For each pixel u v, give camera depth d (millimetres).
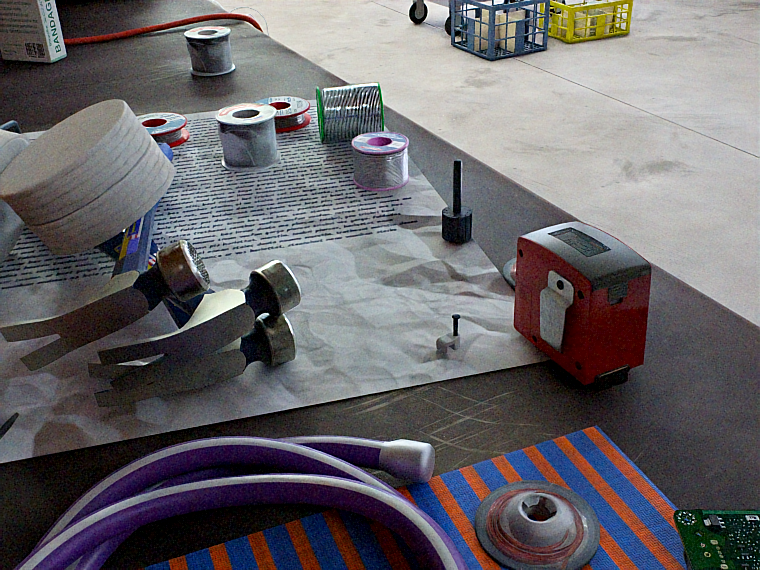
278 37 4772
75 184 513
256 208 675
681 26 4716
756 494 395
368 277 576
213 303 460
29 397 473
